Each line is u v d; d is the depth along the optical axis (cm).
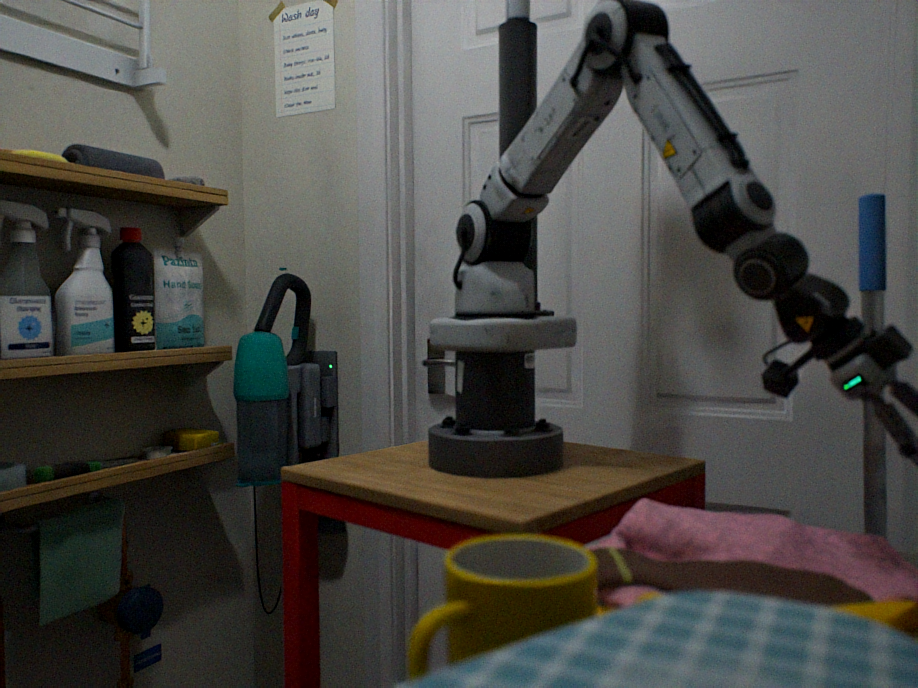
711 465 129.6
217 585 162.2
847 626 34.2
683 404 132.3
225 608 164.3
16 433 124.5
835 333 63.6
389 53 147.9
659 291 132.7
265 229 164.2
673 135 69.7
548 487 86.3
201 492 157.9
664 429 133.0
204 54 156.6
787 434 123.8
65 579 122.7
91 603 126.7
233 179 163.9
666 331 132.2
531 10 140.8
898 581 63.0
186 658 155.5
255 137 164.2
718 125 68.9
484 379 94.2
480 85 146.0
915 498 109.0
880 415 63.1
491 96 145.1
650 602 36.9
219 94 160.2
